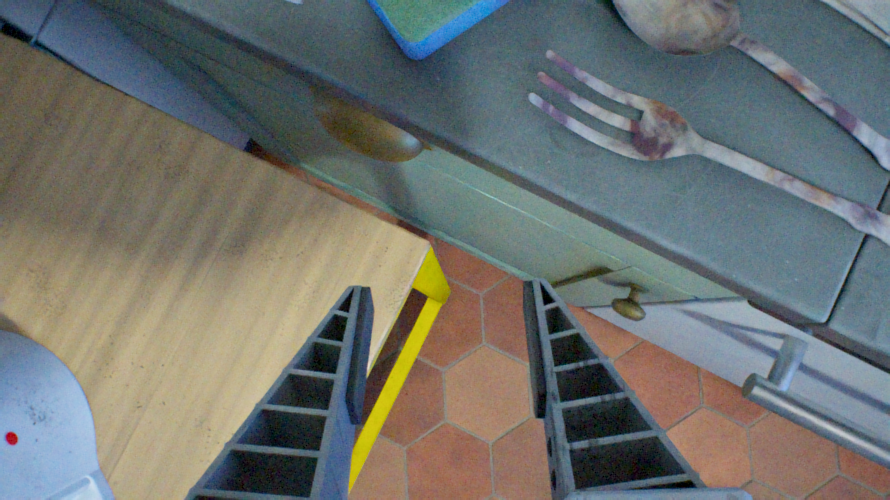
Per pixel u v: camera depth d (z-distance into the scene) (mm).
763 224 358
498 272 1272
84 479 385
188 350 406
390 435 1243
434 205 854
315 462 115
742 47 346
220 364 405
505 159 361
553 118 363
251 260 411
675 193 359
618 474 121
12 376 370
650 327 939
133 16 567
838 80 365
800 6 369
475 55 367
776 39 367
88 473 389
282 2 369
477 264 1273
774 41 367
